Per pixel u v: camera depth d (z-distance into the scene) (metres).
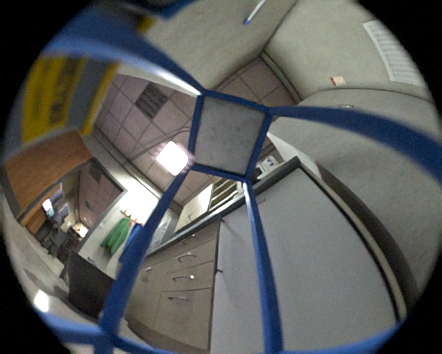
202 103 0.464
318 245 0.297
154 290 0.696
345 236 0.248
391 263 0.125
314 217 0.369
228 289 0.394
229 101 0.466
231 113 0.496
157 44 0.318
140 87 1.838
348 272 0.180
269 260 0.275
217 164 0.620
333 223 0.302
